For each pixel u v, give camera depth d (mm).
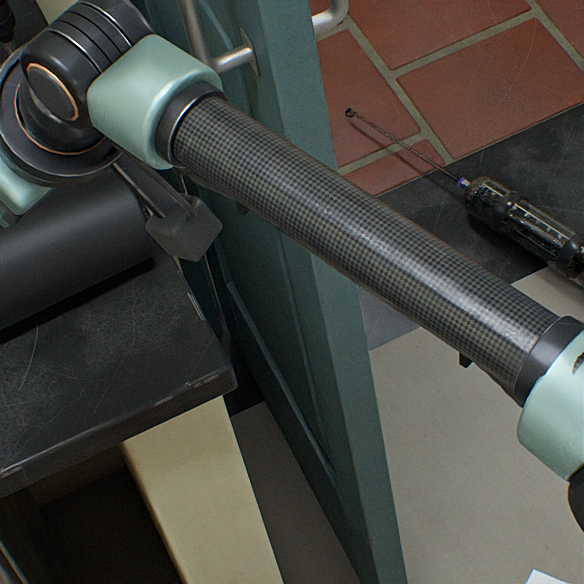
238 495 1256
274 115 1122
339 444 1542
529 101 2323
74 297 1135
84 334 1115
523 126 2296
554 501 1942
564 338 555
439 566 1911
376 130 2327
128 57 642
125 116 632
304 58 1063
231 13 1112
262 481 2011
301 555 1944
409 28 2439
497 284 575
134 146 637
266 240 1456
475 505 1953
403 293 583
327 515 1939
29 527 1667
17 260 1071
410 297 581
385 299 593
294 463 2020
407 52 2410
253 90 1160
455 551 1920
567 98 2317
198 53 1072
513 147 2275
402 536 1941
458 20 2436
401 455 2007
